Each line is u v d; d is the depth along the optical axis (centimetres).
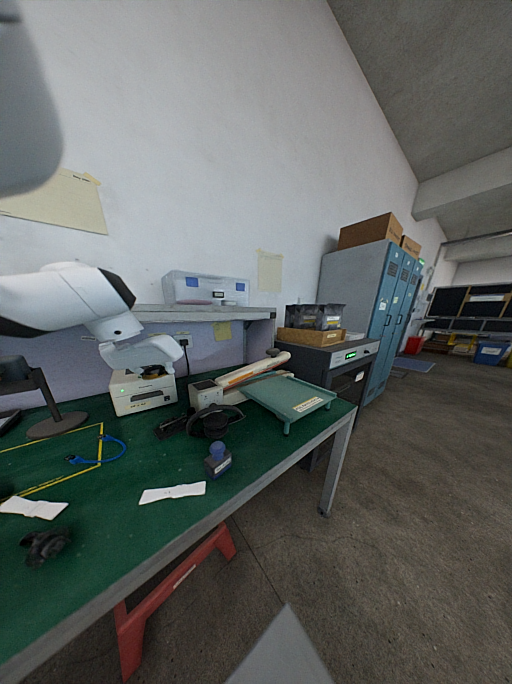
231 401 61.7
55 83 49.3
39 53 46.7
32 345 56.7
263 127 86.0
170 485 34.5
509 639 52.6
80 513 29.6
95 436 47.5
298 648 17.6
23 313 21.3
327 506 80.9
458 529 79.2
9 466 38.2
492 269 494.6
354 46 102.3
